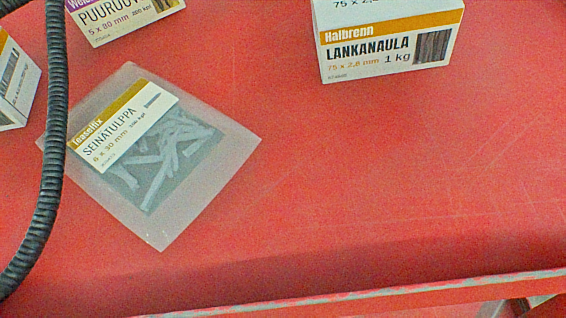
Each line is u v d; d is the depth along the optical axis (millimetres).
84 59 425
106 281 291
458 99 326
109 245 306
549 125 301
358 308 238
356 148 316
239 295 271
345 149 318
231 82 374
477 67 339
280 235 289
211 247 292
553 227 262
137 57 413
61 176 311
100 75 408
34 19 477
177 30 426
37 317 285
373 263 268
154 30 432
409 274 261
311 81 360
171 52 409
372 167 306
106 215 320
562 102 309
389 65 341
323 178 307
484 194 281
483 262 258
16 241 320
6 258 314
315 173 311
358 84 350
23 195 343
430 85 337
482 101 321
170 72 394
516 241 261
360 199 294
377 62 337
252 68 380
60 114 327
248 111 353
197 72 388
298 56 378
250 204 305
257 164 323
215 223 302
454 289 215
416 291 213
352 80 353
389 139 316
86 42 439
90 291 289
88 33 416
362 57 331
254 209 303
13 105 374
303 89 356
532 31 350
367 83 349
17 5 375
